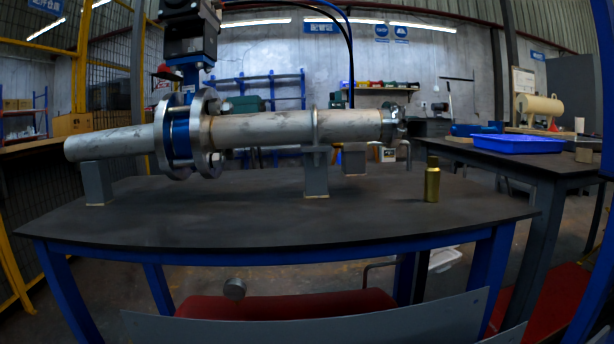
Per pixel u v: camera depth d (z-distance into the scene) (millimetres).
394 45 4164
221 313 619
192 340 265
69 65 3541
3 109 2001
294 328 274
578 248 1311
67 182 1377
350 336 282
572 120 2469
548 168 368
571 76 2351
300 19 3947
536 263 406
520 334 213
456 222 340
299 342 277
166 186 601
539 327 699
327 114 456
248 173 725
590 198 2191
